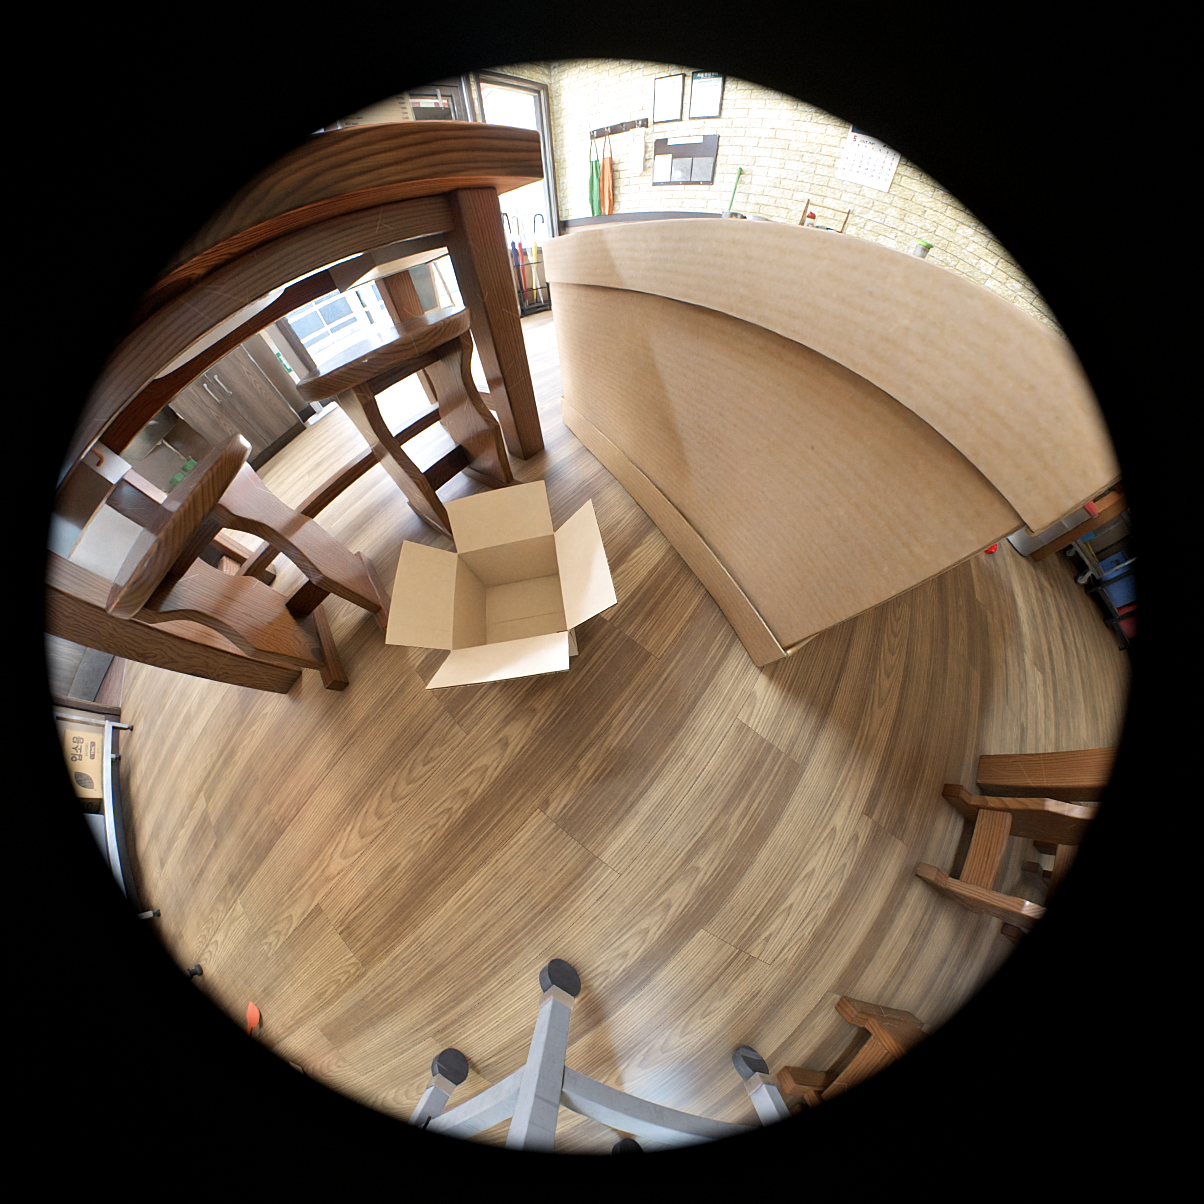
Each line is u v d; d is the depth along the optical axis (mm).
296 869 288
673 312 252
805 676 446
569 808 379
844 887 265
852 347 119
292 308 281
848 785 348
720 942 258
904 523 158
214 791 328
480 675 286
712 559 460
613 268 262
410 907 290
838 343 126
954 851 228
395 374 322
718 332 224
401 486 516
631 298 290
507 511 413
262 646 301
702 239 148
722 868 319
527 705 454
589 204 1174
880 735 377
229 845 275
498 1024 190
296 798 358
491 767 409
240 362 628
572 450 748
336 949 222
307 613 472
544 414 862
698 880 314
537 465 724
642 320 304
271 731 417
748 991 203
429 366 393
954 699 375
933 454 113
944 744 338
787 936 244
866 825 308
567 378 638
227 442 177
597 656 487
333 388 221
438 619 360
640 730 429
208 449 820
